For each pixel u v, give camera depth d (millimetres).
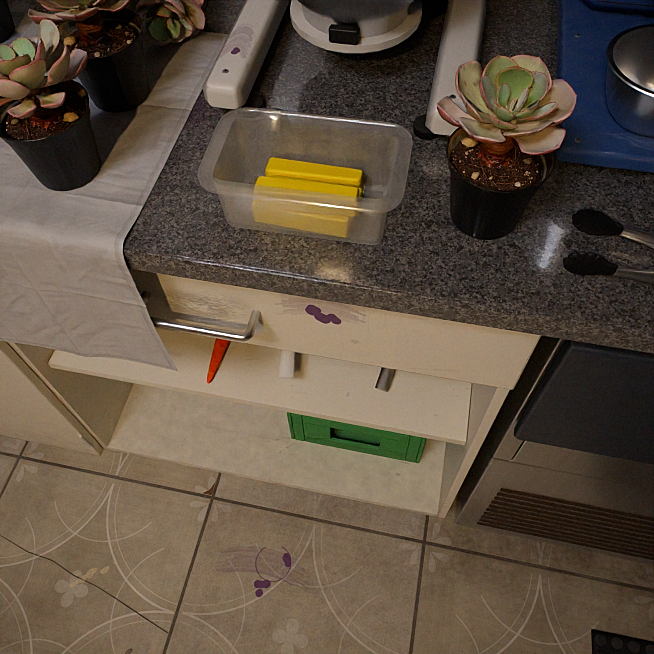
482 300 523
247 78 635
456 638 1186
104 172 616
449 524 1301
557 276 534
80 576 1264
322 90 678
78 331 716
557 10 748
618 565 1249
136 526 1316
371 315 632
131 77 635
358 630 1197
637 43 586
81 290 637
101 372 1018
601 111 606
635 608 1205
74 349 755
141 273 659
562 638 1181
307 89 680
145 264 577
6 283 658
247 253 557
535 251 550
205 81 633
